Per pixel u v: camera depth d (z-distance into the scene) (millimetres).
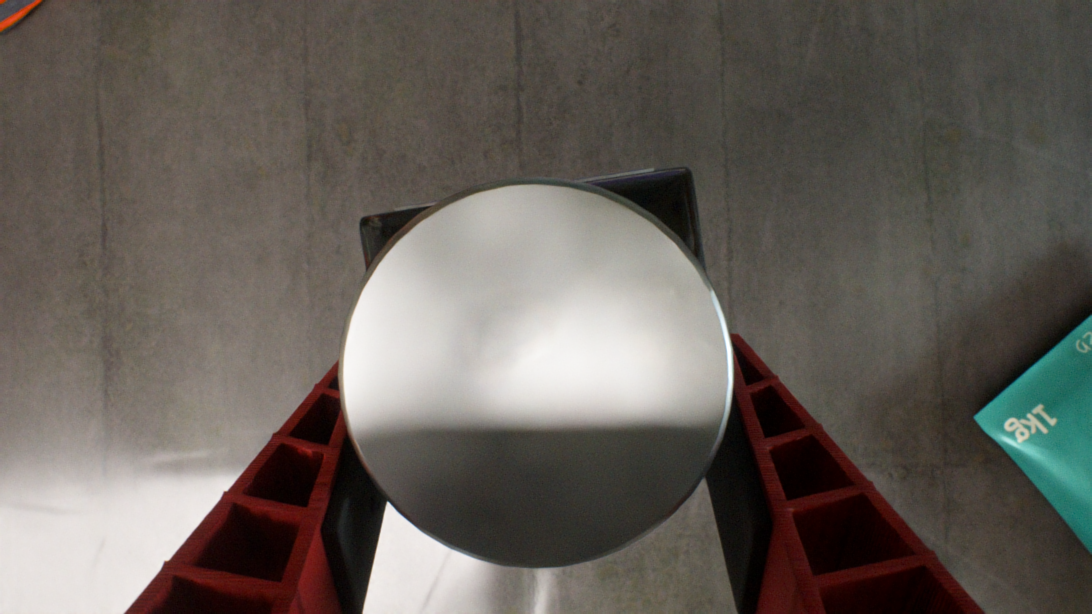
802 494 90
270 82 432
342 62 434
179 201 428
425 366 79
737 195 436
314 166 431
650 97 437
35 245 426
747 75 438
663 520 80
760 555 79
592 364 79
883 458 431
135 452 422
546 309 78
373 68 434
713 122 437
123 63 431
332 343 427
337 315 428
